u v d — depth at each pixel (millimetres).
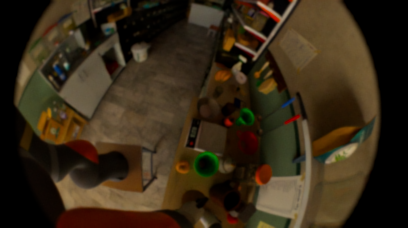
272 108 608
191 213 157
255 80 917
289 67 480
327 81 203
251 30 715
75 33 457
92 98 1066
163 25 2601
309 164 149
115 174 447
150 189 1053
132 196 935
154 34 2295
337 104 151
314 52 257
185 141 601
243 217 312
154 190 1061
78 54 653
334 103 168
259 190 451
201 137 589
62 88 469
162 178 1159
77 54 636
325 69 206
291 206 207
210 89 863
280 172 378
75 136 847
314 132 199
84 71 736
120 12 946
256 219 331
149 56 2003
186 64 2108
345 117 106
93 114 1214
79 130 936
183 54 2249
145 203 942
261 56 862
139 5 1321
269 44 726
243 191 531
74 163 167
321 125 229
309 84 321
